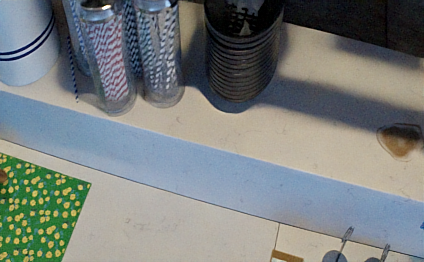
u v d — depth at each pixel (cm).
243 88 96.5
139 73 108.1
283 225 113.4
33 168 122.5
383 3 137.5
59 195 118.1
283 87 107.0
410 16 134.6
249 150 98.0
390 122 101.5
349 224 106.1
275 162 96.4
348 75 109.0
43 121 114.4
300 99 105.1
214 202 116.0
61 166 122.9
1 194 118.1
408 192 91.9
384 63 111.1
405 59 112.0
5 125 121.9
